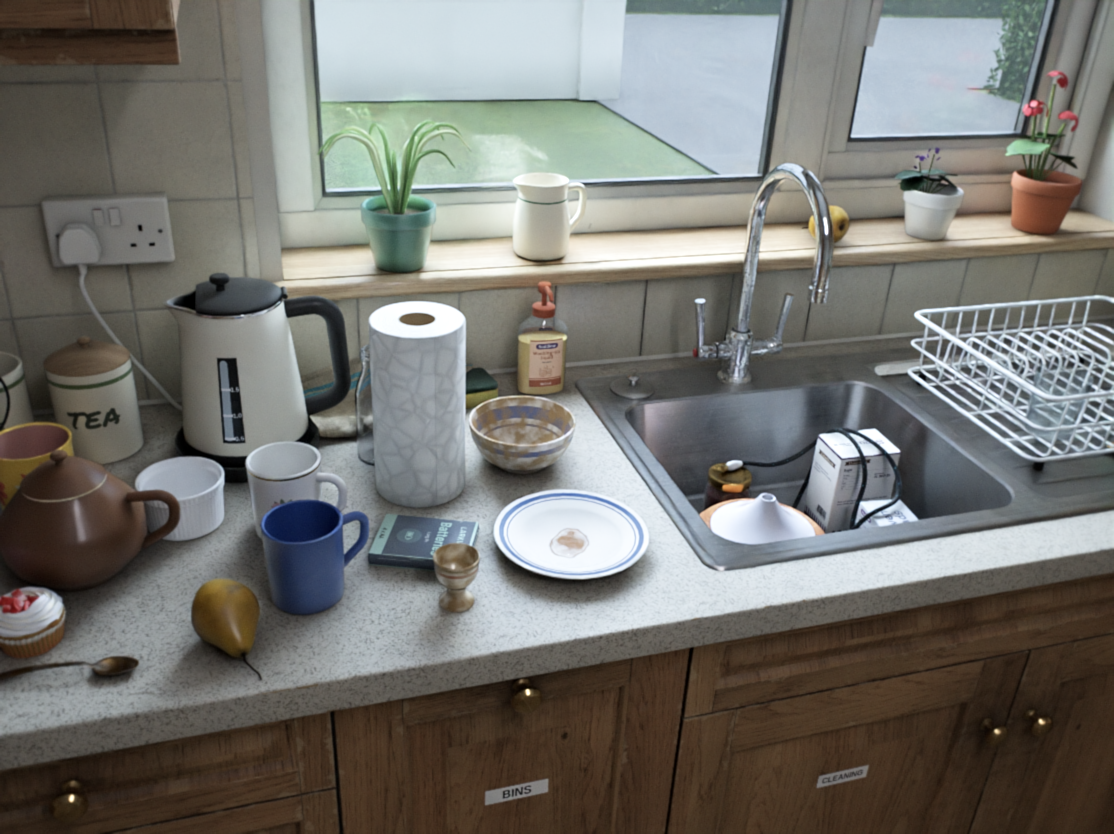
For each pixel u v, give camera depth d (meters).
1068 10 1.778
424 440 1.185
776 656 1.191
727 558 1.161
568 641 1.027
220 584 0.984
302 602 1.032
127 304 1.365
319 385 1.488
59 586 1.026
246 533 1.166
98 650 0.982
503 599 1.080
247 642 0.966
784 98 1.683
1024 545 1.216
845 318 1.731
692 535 1.196
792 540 1.199
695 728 1.206
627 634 1.046
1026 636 1.315
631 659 1.122
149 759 0.995
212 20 1.237
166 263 1.355
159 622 1.022
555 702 1.128
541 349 1.473
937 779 1.420
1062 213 1.759
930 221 1.698
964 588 1.171
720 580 1.127
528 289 1.530
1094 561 1.219
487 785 1.148
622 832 1.256
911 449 1.520
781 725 1.252
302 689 0.954
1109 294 1.886
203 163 1.310
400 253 1.442
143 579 1.083
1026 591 1.275
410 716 1.064
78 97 1.233
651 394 1.522
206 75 1.264
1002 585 1.189
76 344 1.263
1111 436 1.486
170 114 1.272
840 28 1.637
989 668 1.323
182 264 1.362
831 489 1.459
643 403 1.504
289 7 1.385
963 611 1.261
